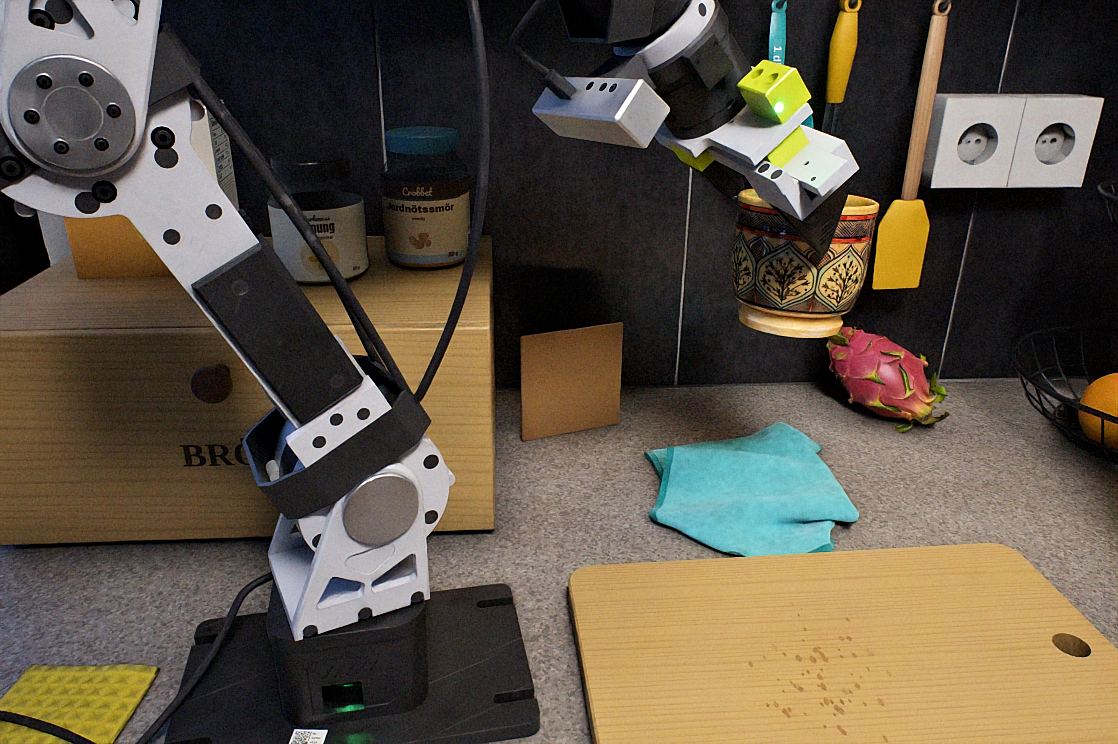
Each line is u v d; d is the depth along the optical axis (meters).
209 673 0.507
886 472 0.753
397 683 0.470
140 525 0.628
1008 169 0.803
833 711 0.474
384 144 0.798
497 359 0.894
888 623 0.542
